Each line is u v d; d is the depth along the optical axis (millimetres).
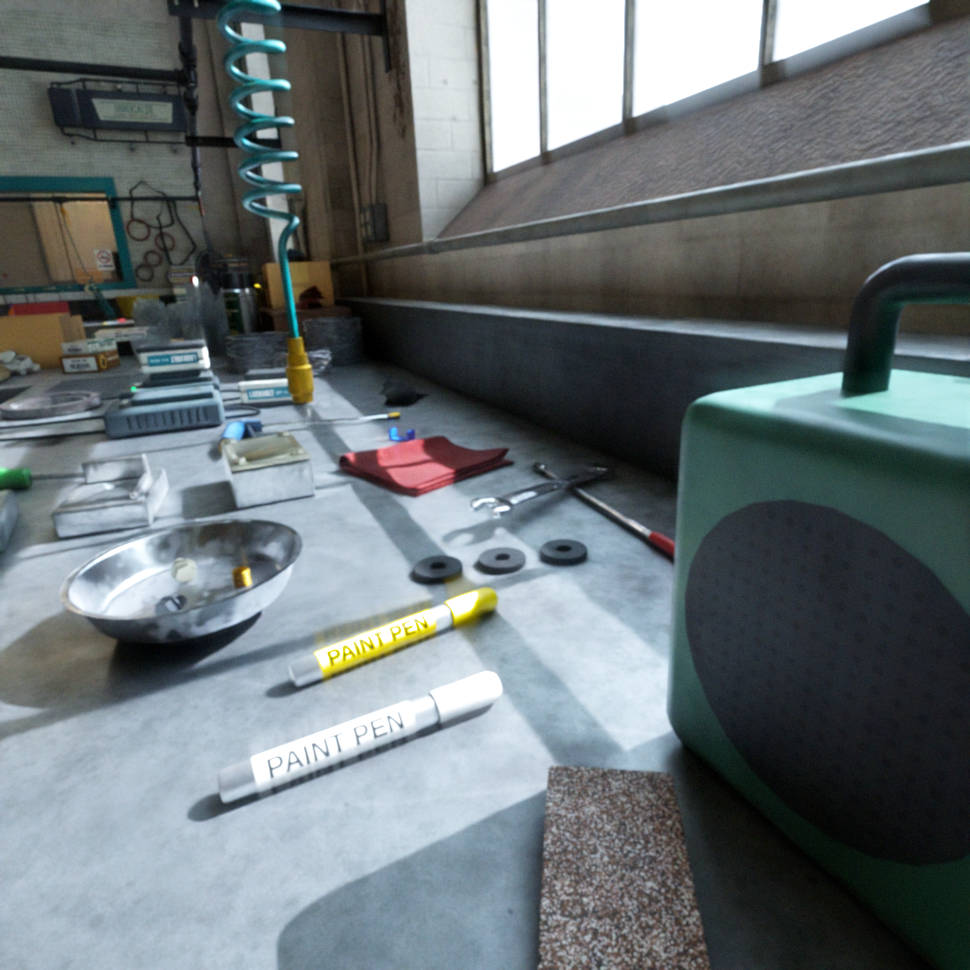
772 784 235
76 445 927
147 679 364
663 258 782
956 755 170
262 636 403
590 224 706
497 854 244
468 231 1404
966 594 160
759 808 247
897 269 212
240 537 485
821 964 201
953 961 182
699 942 185
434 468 710
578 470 703
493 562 477
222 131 4967
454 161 1577
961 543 159
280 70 2566
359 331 1655
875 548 180
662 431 651
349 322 1615
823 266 583
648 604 419
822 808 215
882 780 192
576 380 792
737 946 207
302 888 234
